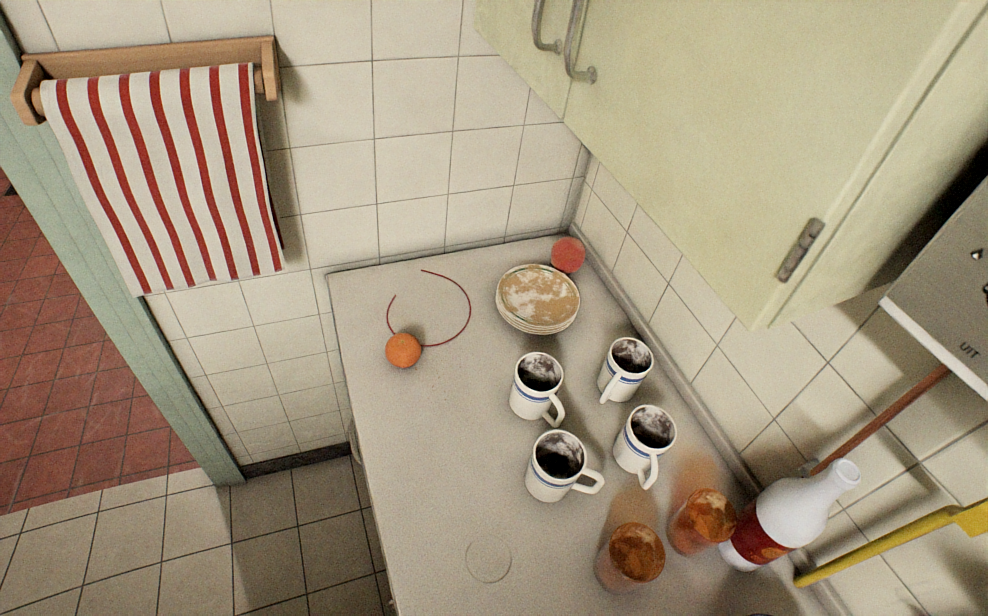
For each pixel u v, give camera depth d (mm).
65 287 1949
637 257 988
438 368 886
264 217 802
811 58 259
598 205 1097
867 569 571
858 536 579
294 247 980
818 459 629
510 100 943
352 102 830
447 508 698
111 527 1310
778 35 277
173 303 954
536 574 638
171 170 688
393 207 1008
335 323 938
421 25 786
